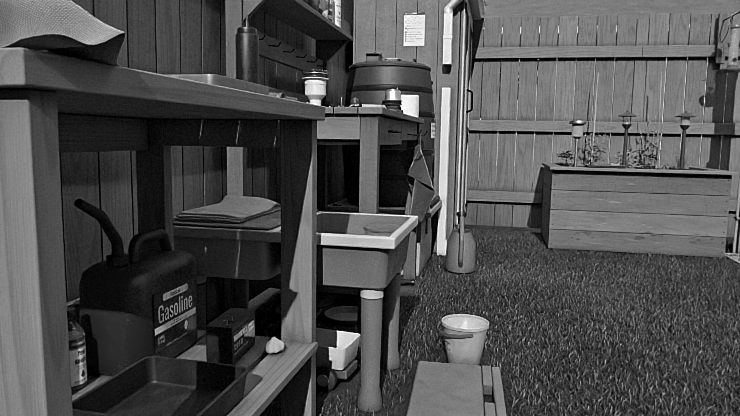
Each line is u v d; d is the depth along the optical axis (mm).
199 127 1472
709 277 3202
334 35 2938
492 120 4770
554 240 4053
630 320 2476
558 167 3943
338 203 3419
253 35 1333
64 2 608
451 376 1774
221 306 2271
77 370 1165
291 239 1448
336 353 1708
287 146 1423
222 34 2182
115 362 1225
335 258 1560
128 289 1204
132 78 683
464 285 3016
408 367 1931
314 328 1488
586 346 2129
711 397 1727
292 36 2916
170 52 1845
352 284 1563
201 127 1471
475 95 4816
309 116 1331
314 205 1445
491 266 3455
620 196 3922
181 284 1359
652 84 4505
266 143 1436
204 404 1117
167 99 757
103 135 1333
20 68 524
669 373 1903
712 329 2350
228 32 2076
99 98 695
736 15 4317
